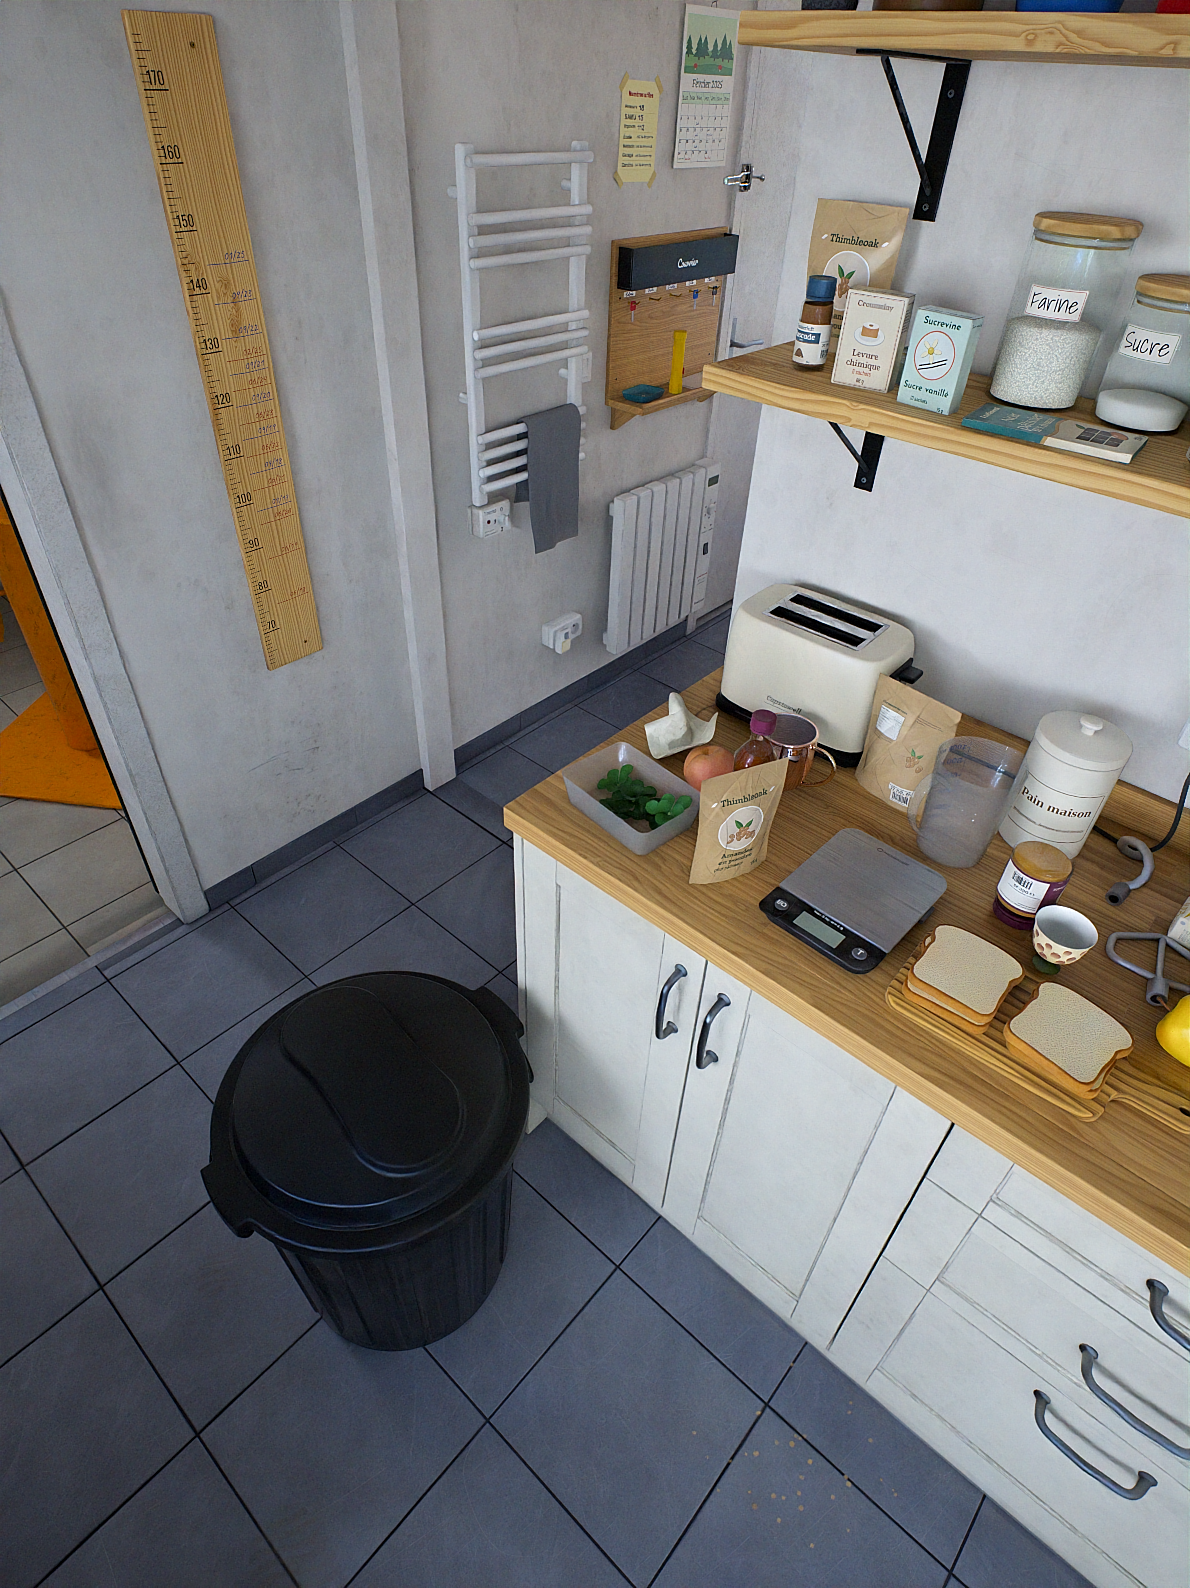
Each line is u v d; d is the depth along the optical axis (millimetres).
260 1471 1390
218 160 1536
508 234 1979
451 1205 1217
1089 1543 1177
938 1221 1075
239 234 1617
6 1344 1512
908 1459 1433
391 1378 1498
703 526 3102
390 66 1660
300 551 2017
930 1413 1294
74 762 2742
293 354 1813
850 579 1427
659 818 1242
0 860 2419
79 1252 1637
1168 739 1212
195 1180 1751
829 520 1404
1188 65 827
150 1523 1333
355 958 2202
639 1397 1490
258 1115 1258
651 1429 1455
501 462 2284
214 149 1524
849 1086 1081
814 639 1304
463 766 2819
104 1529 1325
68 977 2120
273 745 2228
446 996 1437
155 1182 1744
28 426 1508
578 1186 1772
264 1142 1229
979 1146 968
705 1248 1664
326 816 2480
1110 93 944
